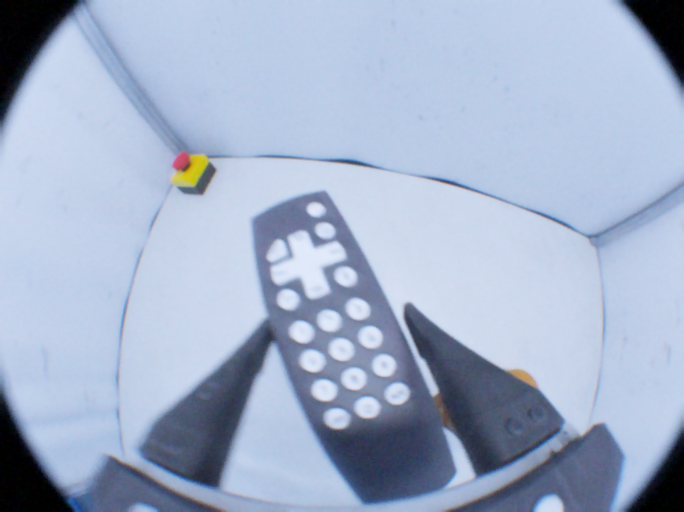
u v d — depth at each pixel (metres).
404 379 0.072
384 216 0.319
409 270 0.292
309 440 0.219
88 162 0.142
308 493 0.184
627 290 0.185
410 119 0.237
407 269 0.293
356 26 0.133
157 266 0.302
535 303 0.268
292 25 0.130
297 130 0.297
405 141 0.277
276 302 0.089
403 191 0.334
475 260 0.295
